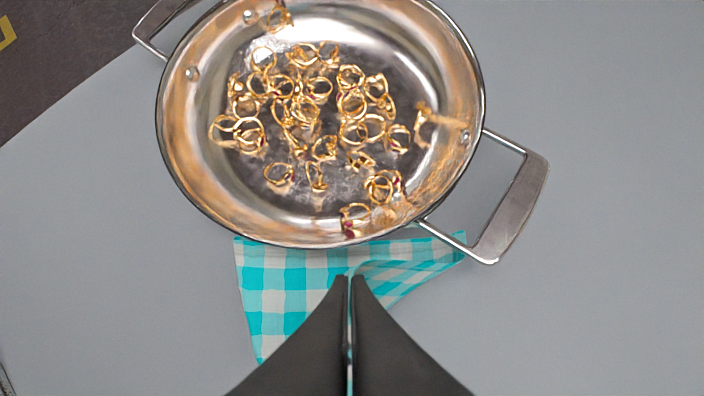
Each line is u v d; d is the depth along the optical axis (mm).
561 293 264
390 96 294
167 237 284
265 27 327
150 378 250
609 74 326
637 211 283
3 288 272
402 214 266
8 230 288
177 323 263
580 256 272
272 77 316
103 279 274
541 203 287
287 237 262
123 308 267
